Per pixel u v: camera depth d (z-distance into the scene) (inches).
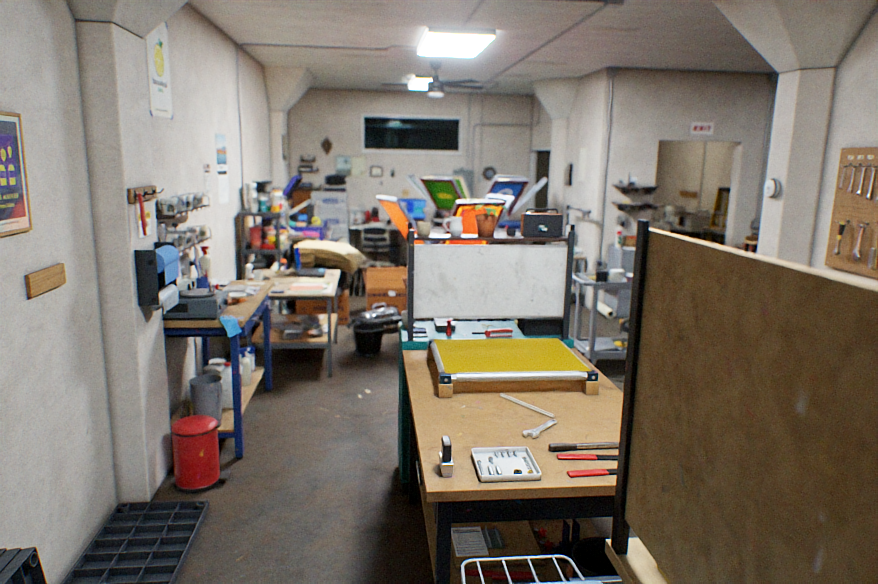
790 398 38.19
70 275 115.90
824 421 35.34
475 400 108.45
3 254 94.71
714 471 46.64
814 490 36.14
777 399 39.41
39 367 104.97
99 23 118.34
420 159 440.56
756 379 41.55
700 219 384.34
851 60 149.73
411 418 136.21
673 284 52.88
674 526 52.79
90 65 119.58
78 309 119.06
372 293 292.06
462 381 109.58
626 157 314.38
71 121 116.40
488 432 95.84
